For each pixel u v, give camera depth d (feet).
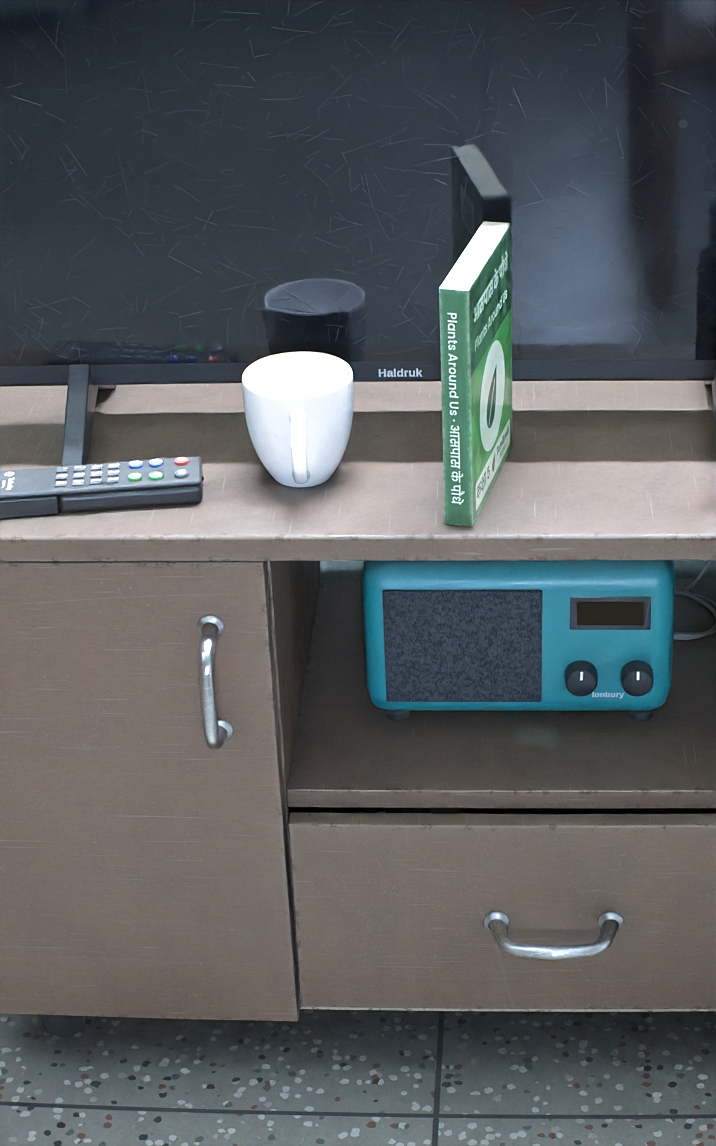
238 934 5.766
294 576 5.802
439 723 5.838
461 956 5.755
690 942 5.683
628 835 5.513
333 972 5.813
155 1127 5.839
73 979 5.891
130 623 5.283
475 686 5.727
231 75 5.137
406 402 5.752
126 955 5.832
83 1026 6.217
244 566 5.179
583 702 5.743
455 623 5.632
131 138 5.234
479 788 5.560
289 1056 6.085
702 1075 5.936
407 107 5.151
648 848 5.531
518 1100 5.885
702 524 5.082
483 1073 5.990
